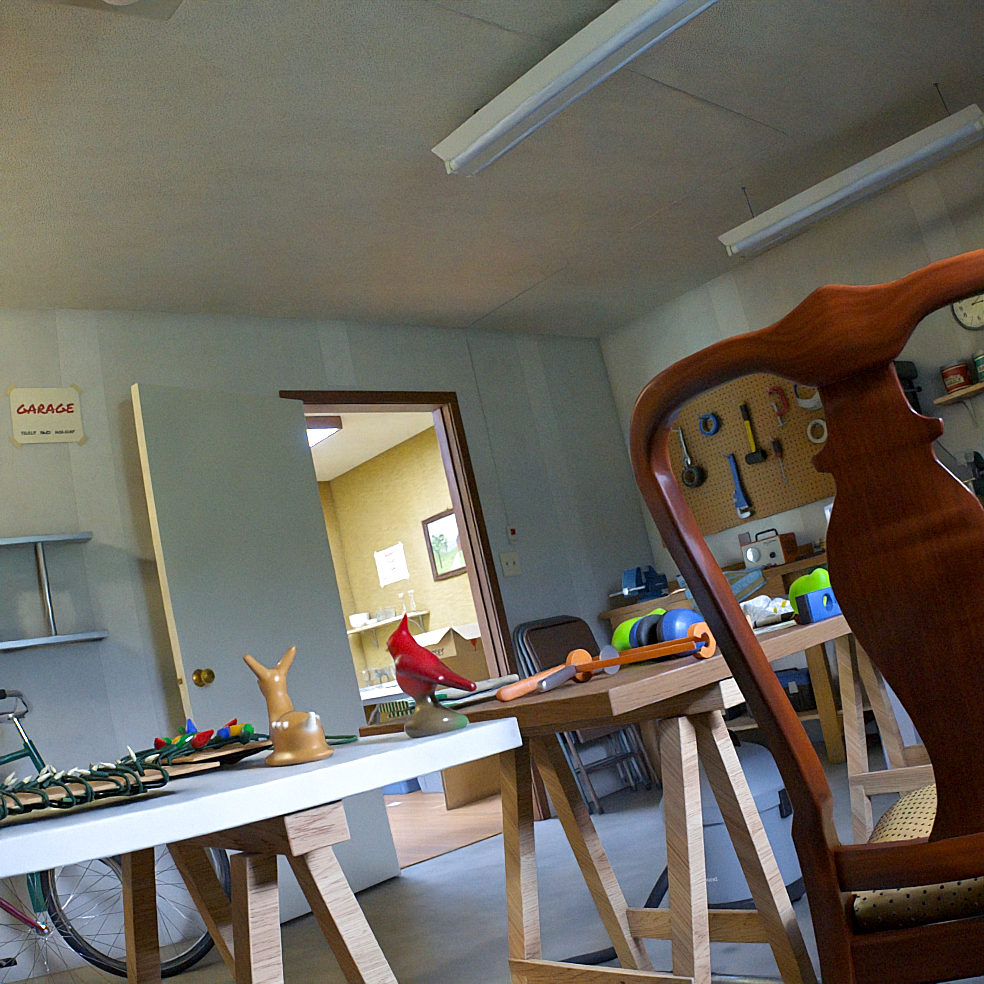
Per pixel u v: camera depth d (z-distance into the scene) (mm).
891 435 847
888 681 887
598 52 2478
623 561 5245
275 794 902
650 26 2375
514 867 1647
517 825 1660
